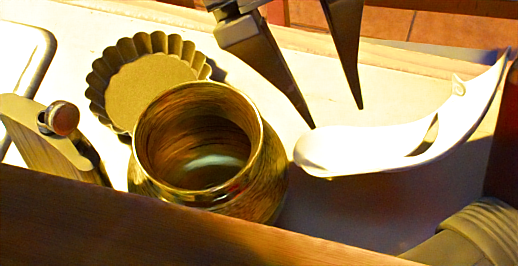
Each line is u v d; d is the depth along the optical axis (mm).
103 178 668
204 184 744
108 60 805
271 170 673
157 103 674
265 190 667
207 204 657
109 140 778
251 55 511
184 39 822
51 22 842
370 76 787
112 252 217
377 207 728
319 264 211
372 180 740
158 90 796
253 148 654
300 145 727
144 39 810
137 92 797
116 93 798
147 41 810
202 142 752
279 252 214
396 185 736
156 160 740
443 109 675
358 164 713
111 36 830
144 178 673
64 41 831
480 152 744
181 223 219
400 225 719
